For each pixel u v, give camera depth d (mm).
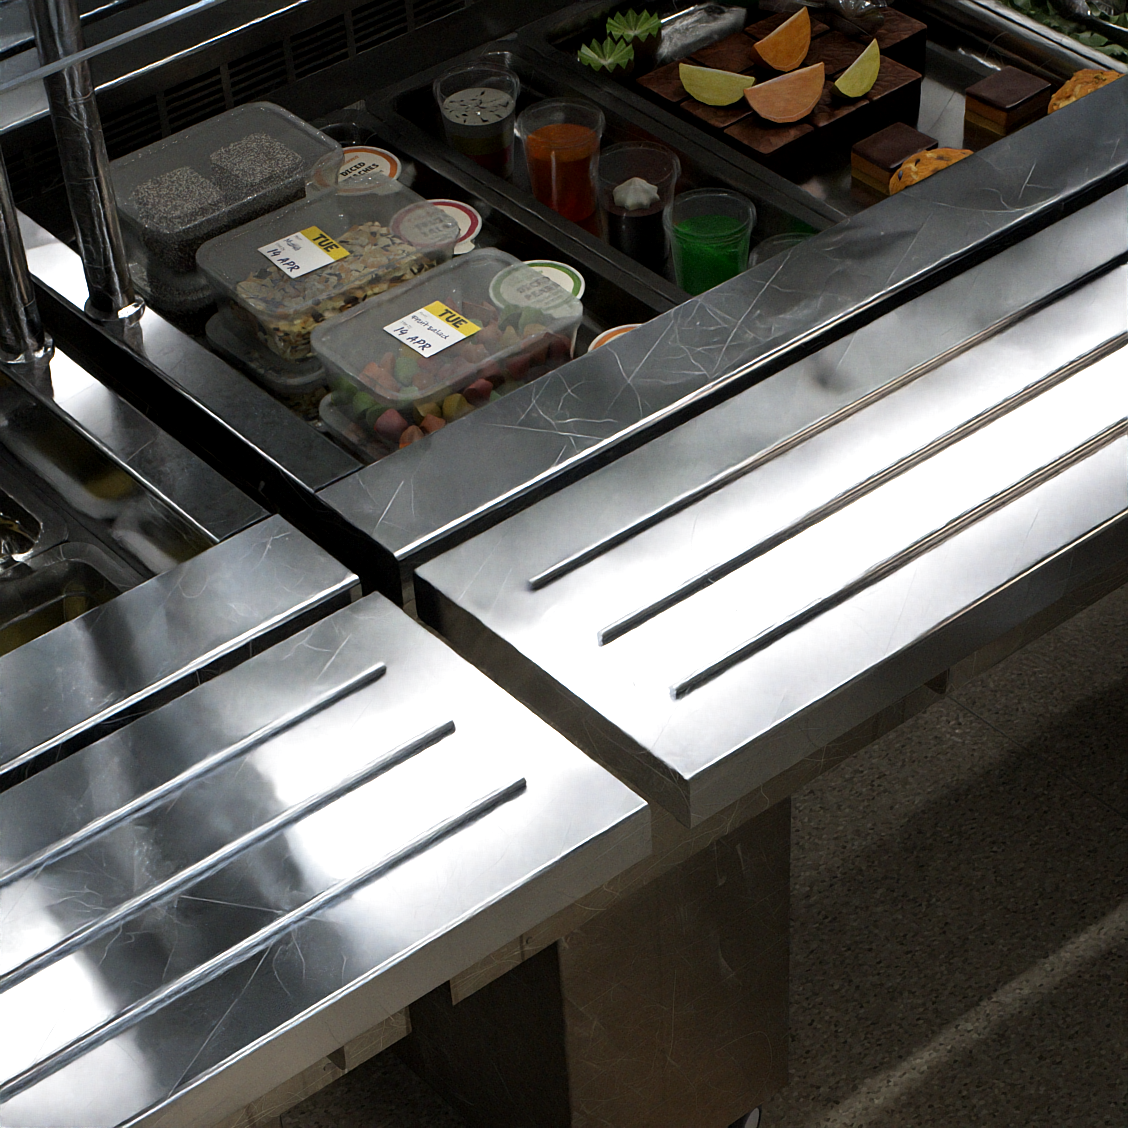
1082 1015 2589
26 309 1826
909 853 2745
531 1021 2219
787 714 1583
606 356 1831
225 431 1799
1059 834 2755
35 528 1892
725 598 1656
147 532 1796
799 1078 2550
